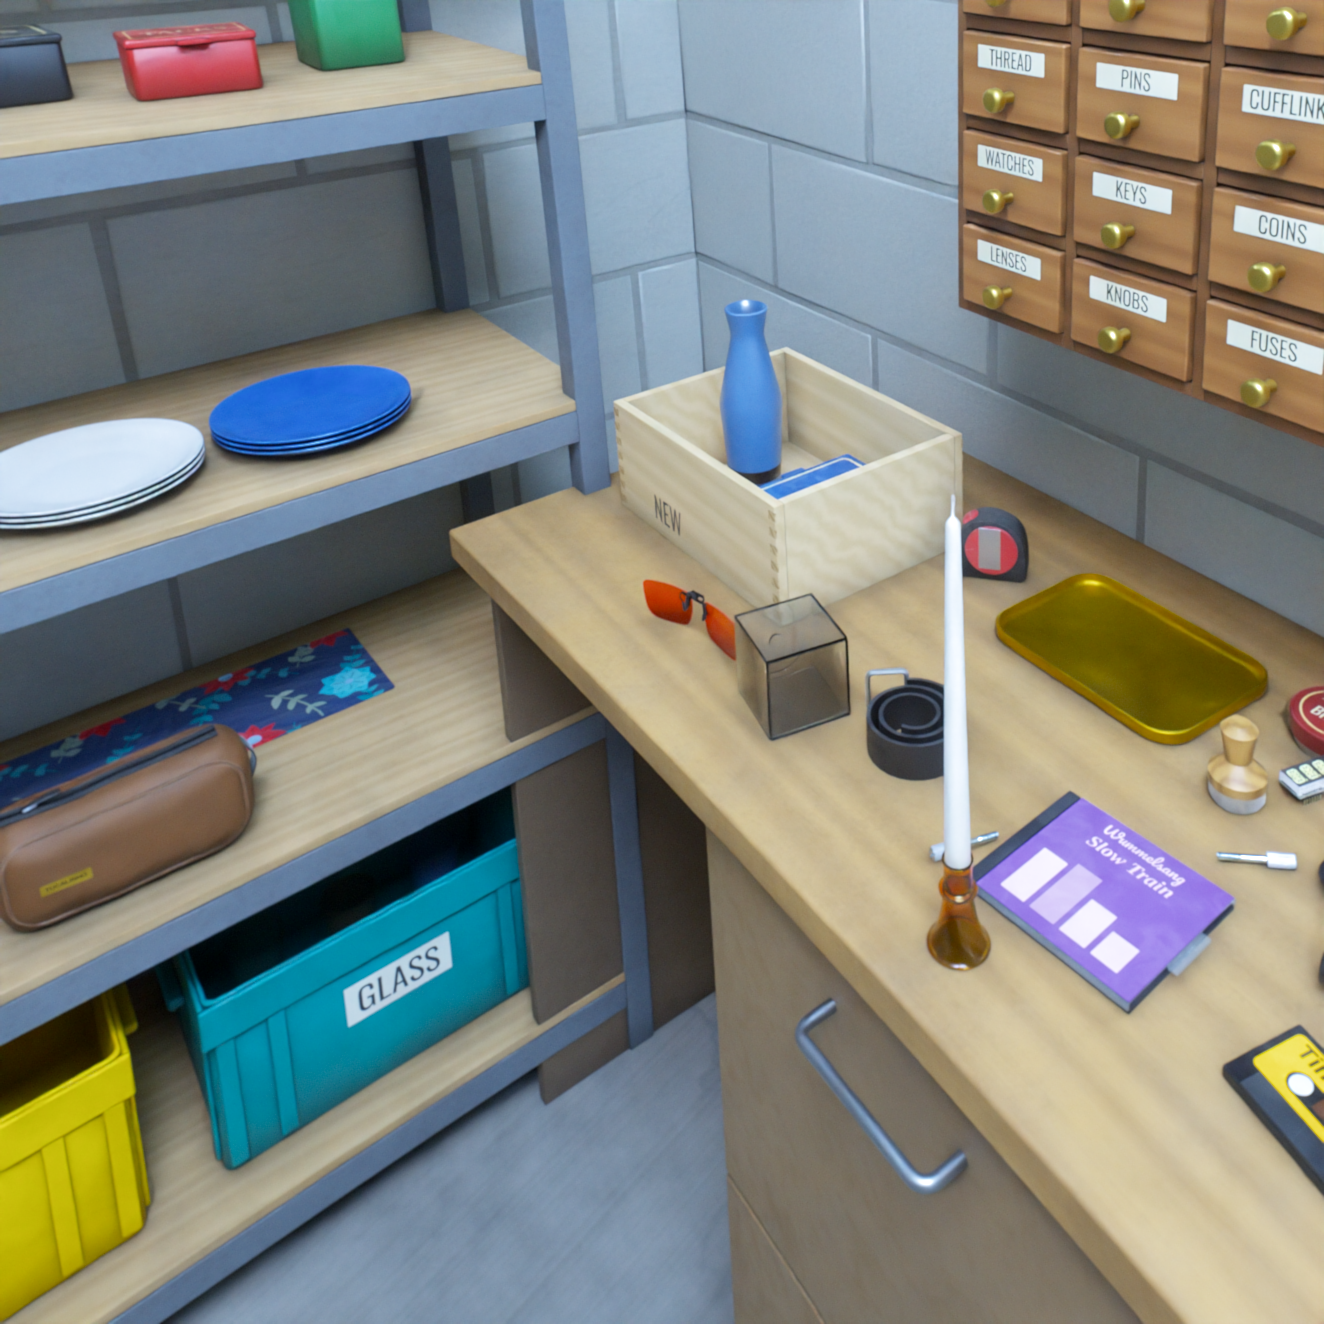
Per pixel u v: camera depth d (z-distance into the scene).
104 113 1.266
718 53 1.911
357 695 1.700
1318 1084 0.841
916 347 1.686
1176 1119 0.830
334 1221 1.655
